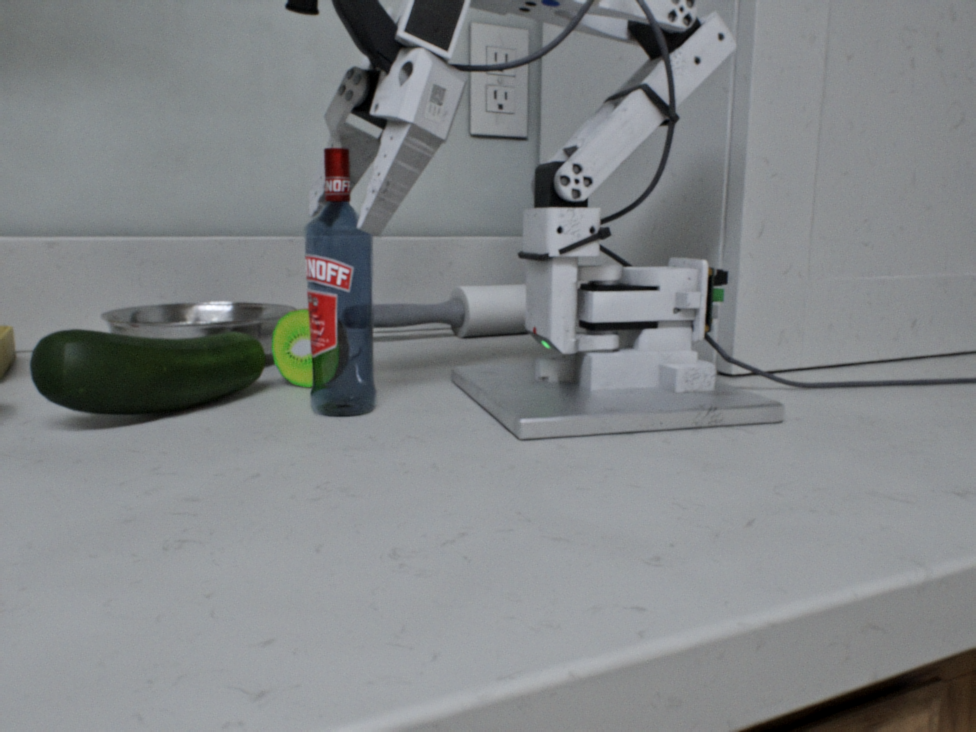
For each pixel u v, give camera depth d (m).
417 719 0.182
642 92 0.449
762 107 0.549
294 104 0.755
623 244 0.688
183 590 0.240
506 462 0.372
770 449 0.397
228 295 0.741
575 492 0.331
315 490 0.331
